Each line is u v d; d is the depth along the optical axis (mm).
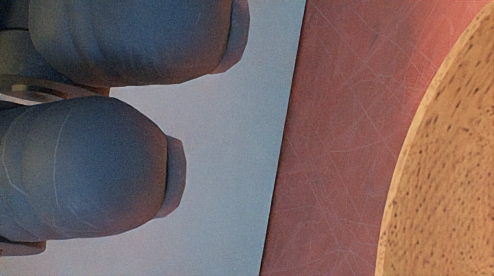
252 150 410
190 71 85
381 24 357
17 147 81
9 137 81
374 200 339
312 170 386
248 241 410
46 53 89
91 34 85
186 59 83
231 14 87
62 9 87
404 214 225
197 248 402
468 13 309
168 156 83
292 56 416
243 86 408
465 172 225
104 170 77
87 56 86
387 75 347
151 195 80
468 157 224
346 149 364
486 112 220
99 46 85
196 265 402
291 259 389
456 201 226
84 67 88
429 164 224
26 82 92
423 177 224
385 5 357
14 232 84
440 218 226
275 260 402
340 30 386
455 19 314
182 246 400
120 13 82
